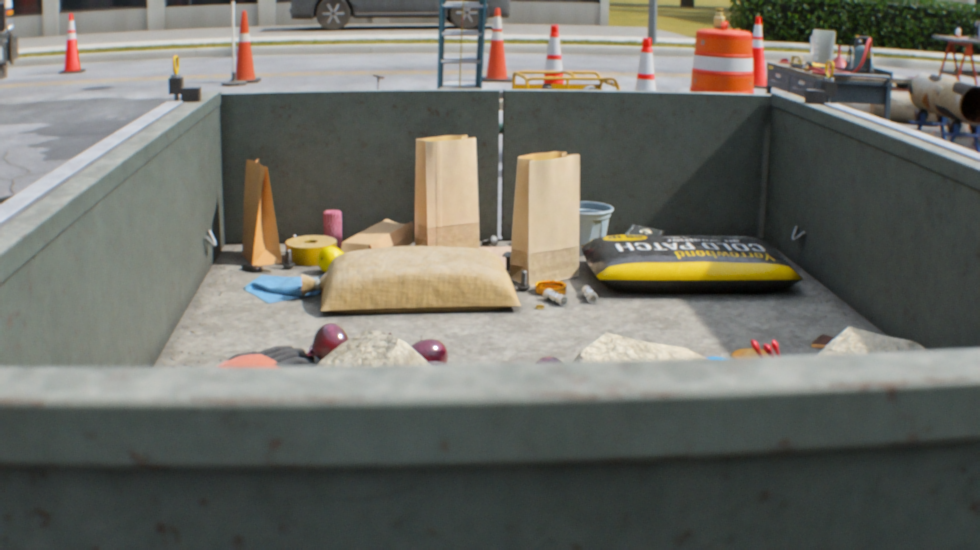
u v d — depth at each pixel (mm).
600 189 3016
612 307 2447
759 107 2994
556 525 571
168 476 544
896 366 575
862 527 592
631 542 579
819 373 565
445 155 2785
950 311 1982
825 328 2318
